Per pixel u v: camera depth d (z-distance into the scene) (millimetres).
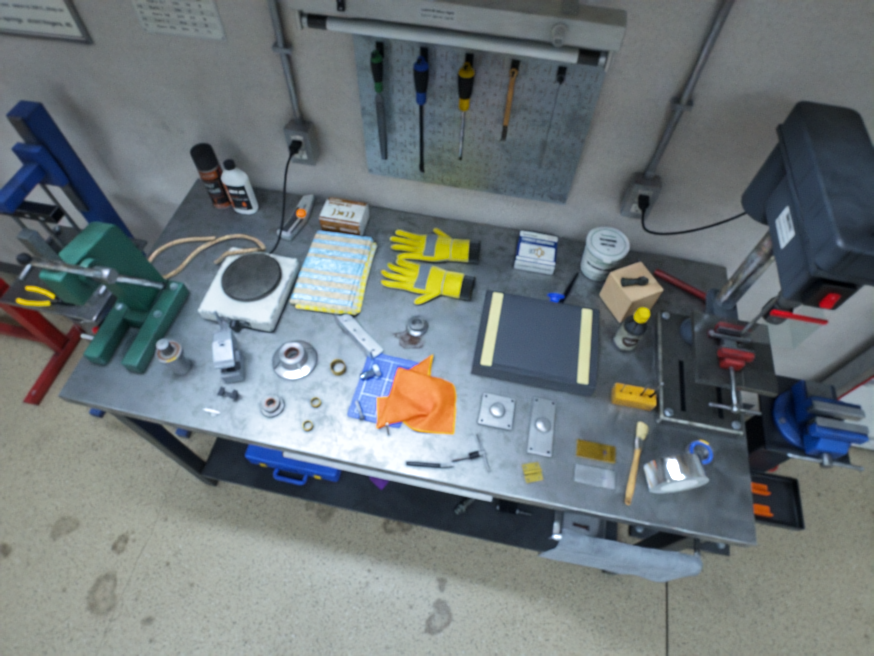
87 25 1258
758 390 1067
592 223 1481
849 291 802
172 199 1780
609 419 1238
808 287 839
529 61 1101
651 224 1437
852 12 908
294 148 1363
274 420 1218
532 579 1859
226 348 1212
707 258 1500
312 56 1215
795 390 1335
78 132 1590
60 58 1360
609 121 1201
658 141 1218
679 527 1108
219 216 1559
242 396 1249
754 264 1065
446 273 1414
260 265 1385
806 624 1790
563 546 1175
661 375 1269
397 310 1392
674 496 1143
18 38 1329
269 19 1157
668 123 1174
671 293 1442
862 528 1969
